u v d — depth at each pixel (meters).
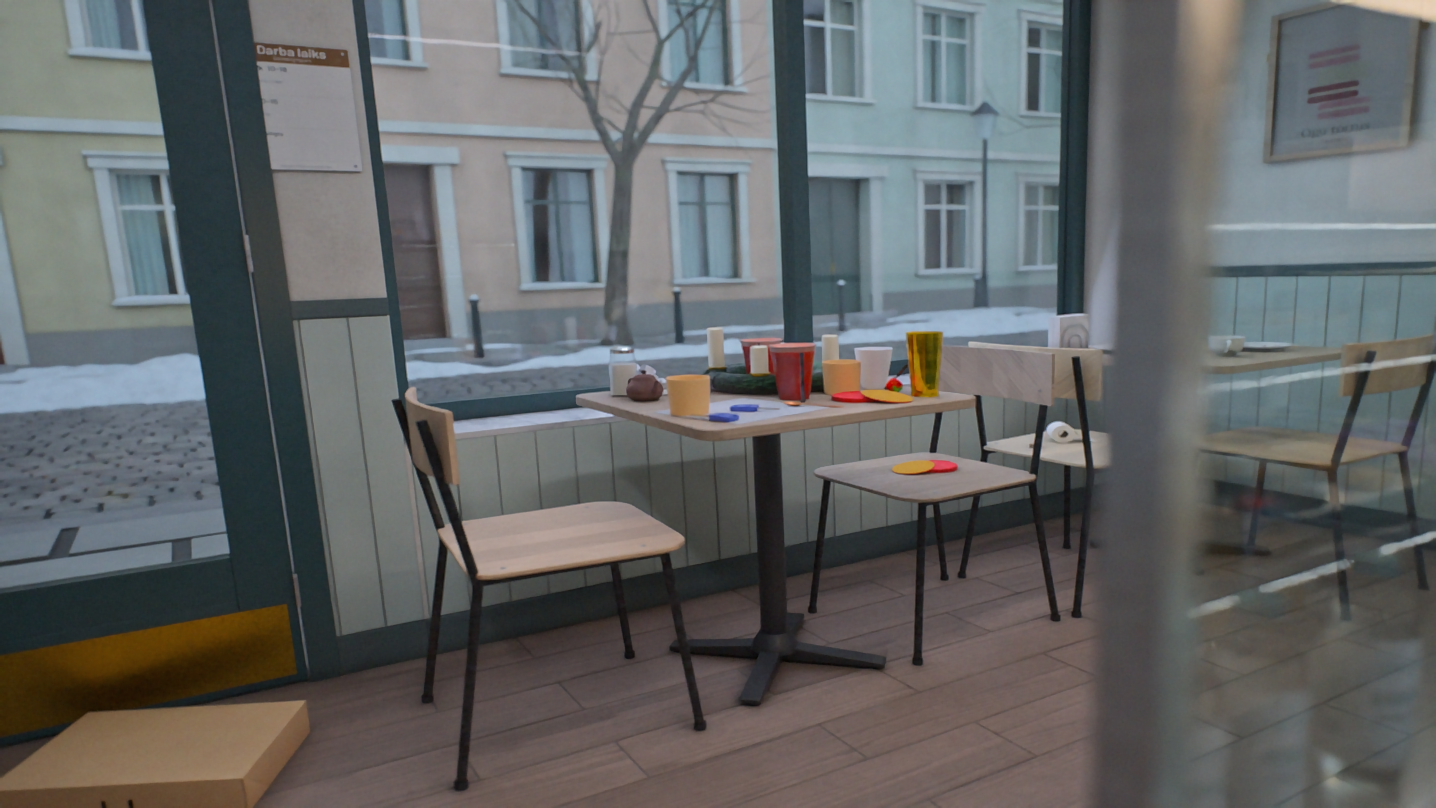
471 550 1.540
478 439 2.126
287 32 1.825
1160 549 0.338
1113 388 0.346
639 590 2.384
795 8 2.580
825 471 2.246
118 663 1.838
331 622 2.019
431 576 2.119
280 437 1.915
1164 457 0.332
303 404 1.928
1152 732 0.353
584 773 1.611
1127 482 0.347
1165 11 0.308
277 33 1.817
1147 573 0.345
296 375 1.913
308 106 1.855
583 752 1.683
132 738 1.646
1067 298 3.307
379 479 2.031
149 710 1.756
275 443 1.971
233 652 1.939
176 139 1.760
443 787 1.581
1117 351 0.343
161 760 1.566
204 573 1.891
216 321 1.836
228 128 1.876
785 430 1.612
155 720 1.714
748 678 1.911
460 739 1.565
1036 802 1.481
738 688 1.922
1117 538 0.354
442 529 1.830
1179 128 0.310
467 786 1.575
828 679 1.955
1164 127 0.314
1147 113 0.319
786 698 1.870
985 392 2.300
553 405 2.403
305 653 2.081
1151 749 0.354
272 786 1.602
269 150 1.833
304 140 1.860
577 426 2.242
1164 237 0.320
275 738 1.635
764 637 2.027
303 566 1.974
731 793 1.535
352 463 1.999
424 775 1.622
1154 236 0.323
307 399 1.938
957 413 2.841
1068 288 3.297
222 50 1.767
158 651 1.870
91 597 1.801
